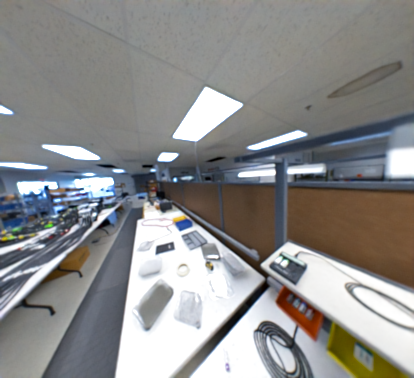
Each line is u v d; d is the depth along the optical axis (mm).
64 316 1039
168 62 719
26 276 923
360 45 691
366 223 375
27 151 2253
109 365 740
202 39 610
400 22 592
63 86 843
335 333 326
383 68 864
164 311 557
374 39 663
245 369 361
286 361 371
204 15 521
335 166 4543
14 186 4312
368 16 560
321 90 1060
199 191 1492
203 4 487
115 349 810
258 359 379
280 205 502
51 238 1578
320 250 491
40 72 727
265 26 573
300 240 552
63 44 594
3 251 1340
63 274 1506
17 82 788
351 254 415
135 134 1775
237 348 406
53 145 2017
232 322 920
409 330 222
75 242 1425
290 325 458
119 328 925
